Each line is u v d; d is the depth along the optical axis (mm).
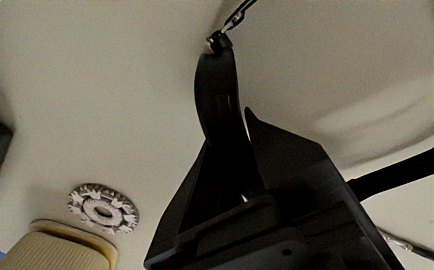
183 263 77
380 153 181
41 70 178
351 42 138
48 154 234
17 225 335
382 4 125
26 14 154
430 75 143
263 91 164
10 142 231
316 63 148
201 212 91
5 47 170
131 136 205
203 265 57
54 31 158
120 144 213
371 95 155
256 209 61
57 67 174
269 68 154
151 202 259
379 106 159
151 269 80
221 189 114
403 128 166
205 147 126
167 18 144
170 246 73
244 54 151
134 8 143
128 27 150
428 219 217
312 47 143
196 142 199
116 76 172
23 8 152
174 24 145
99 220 281
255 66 154
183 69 162
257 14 136
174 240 74
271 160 70
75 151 226
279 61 150
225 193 115
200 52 154
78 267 285
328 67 148
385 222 227
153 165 223
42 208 298
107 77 174
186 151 207
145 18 146
